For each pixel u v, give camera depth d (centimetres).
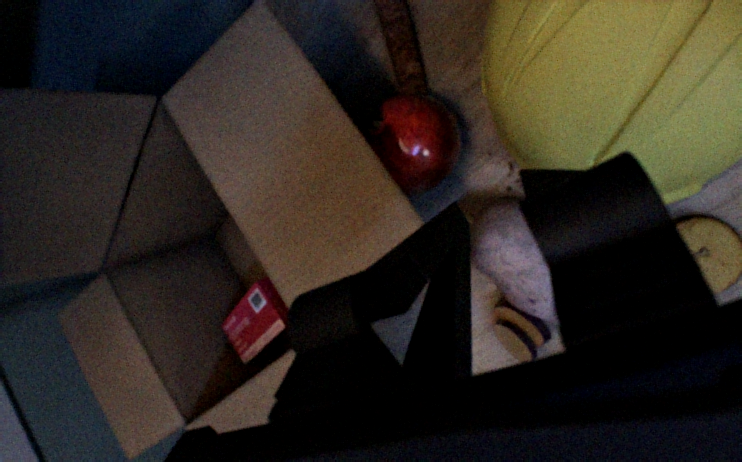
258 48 36.5
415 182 40.2
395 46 42.6
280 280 36.6
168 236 67.8
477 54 40.4
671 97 19.1
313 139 35.1
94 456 85.0
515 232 36.0
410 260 11.4
